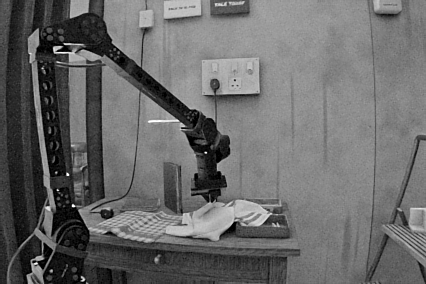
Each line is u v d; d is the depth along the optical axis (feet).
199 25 3.881
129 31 4.057
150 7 3.992
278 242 2.382
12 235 2.722
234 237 2.531
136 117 4.079
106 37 1.751
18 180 3.076
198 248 2.374
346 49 3.567
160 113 4.016
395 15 3.430
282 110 3.738
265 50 3.746
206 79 3.705
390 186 3.528
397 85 3.469
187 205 3.614
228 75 3.656
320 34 3.617
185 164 3.981
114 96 4.127
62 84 3.822
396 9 3.256
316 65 3.643
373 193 3.589
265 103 3.772
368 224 3.591
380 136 3.533
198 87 3.913
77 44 1.538
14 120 3.050
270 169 3.790
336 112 3.622
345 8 3.544
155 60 4.003
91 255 2.727
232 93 3.656
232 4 3.705
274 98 3.750
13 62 3.018
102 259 2.704
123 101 4.105
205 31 3.870
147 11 3.892
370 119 3.549
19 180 3.078
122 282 3.830
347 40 3.560
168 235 2.587
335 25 3.578
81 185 10.150
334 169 3.650
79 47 1.633
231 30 3.811
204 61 3.701
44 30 1.362
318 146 3.676
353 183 3.613
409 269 3.498
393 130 3.500
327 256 3.696
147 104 4.044
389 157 3.520
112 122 4.146
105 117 4.163
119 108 4.120
